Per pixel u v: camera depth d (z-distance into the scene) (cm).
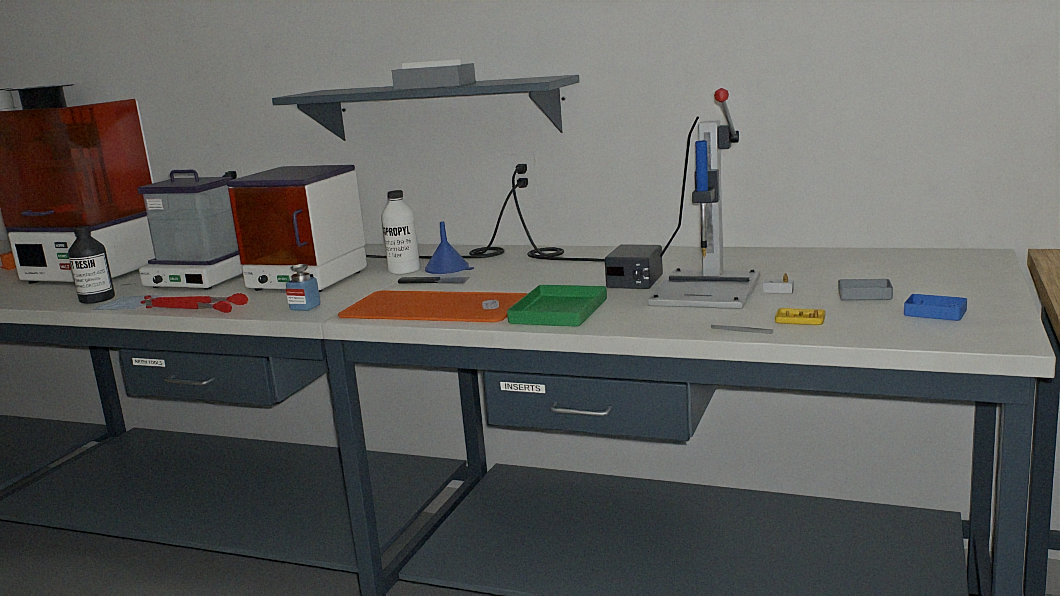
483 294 218.8
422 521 302.1
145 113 302.8
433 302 215.7
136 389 239.0
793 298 197.9
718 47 233.0
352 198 244.0
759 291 204.7
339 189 238.3
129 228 267.1
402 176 275.5
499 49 253.6
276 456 306.8
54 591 281.0
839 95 226.1
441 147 268.2
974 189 221.4
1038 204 217.6
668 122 242.7
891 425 244.4
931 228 227.2
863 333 173.8
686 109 240.1
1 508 287.6
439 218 275.1
